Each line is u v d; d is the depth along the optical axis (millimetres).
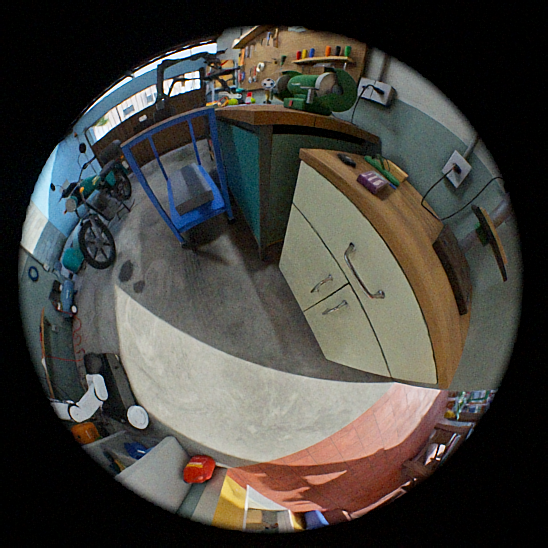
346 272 354
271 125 262
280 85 221
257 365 784
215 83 568
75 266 746
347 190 234
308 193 358
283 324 887
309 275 575
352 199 235
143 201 1337
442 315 127
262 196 526
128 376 614
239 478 343
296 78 156
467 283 130
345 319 432
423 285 150
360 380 743
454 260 148
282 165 419
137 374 643
